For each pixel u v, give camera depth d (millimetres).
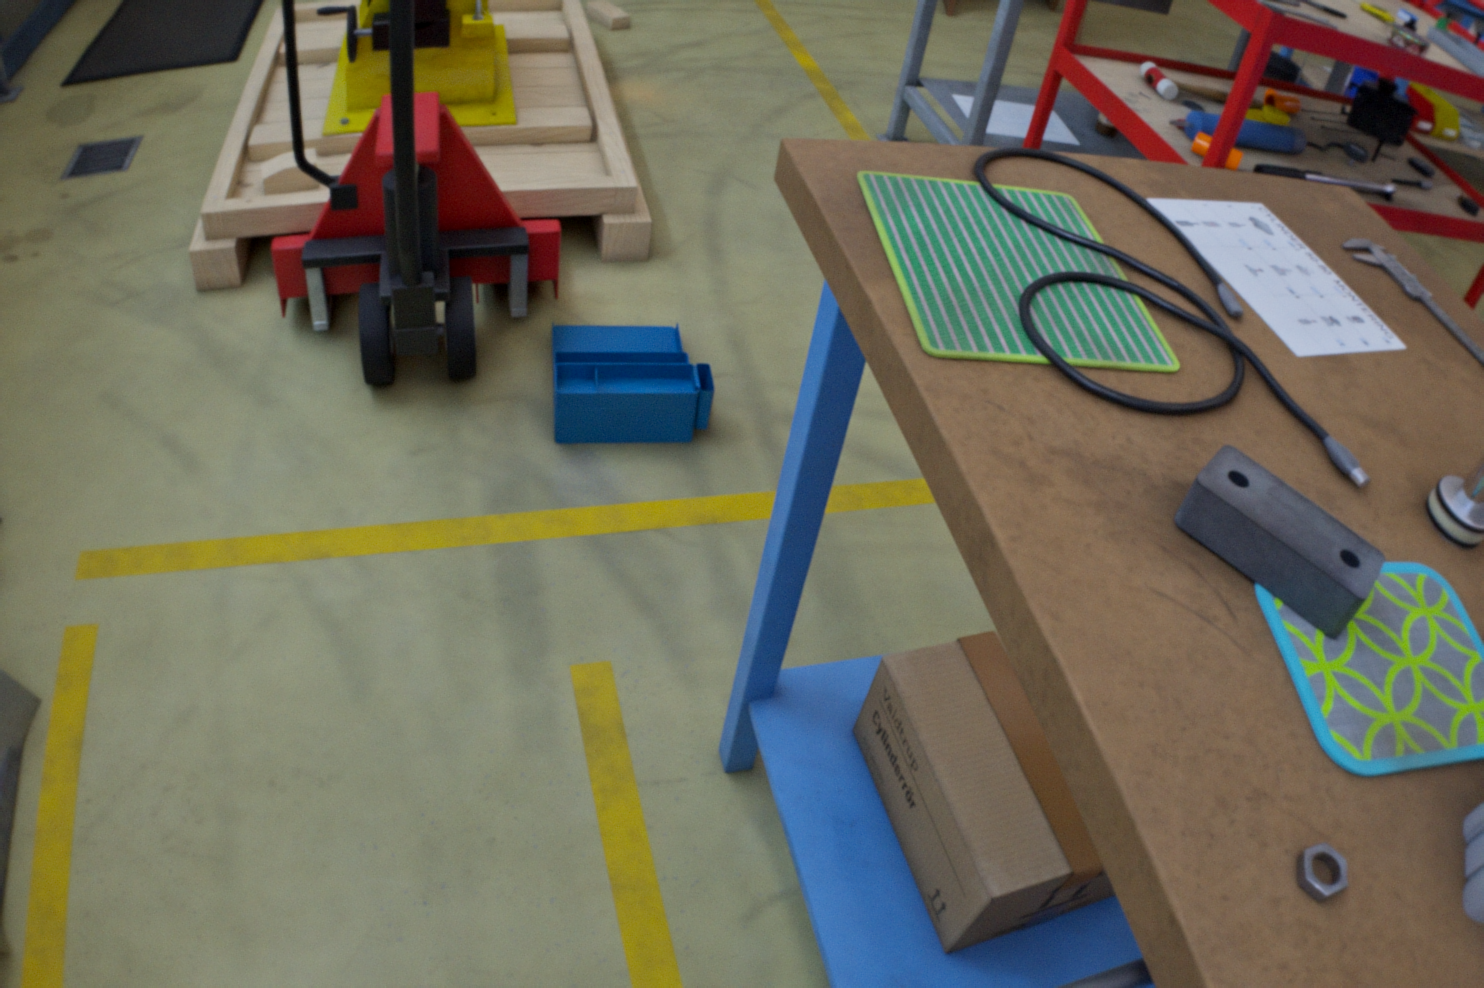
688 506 1716
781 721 1248
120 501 1515
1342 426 654
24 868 1074
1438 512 590
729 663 1513
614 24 3066
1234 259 791
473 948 1156
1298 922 391
